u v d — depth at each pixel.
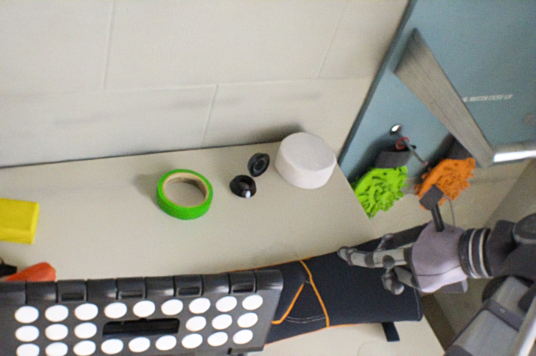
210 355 0.782
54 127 1.128
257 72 1.214
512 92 1.538
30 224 1.036
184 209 1.155
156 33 1.064
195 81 1.174
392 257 0.811
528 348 0.544
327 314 1.082
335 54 1.254
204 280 0.700
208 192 1.196
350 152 1.475
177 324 0.730
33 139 1.130
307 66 1.250
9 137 1.106
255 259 1.152
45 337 0.677
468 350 0.572
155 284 0.681
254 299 0.728
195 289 0.698
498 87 1.501
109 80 1.099
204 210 1.178
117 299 0.672
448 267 0.782
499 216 2.008
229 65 1.175
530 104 1.607
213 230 1.171
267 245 1.180
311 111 1.351
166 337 0.728
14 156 1.141
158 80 1.140
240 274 0.717
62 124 1.130
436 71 1.207
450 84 1.178
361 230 1.263
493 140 1.668
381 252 0.823
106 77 1.092
